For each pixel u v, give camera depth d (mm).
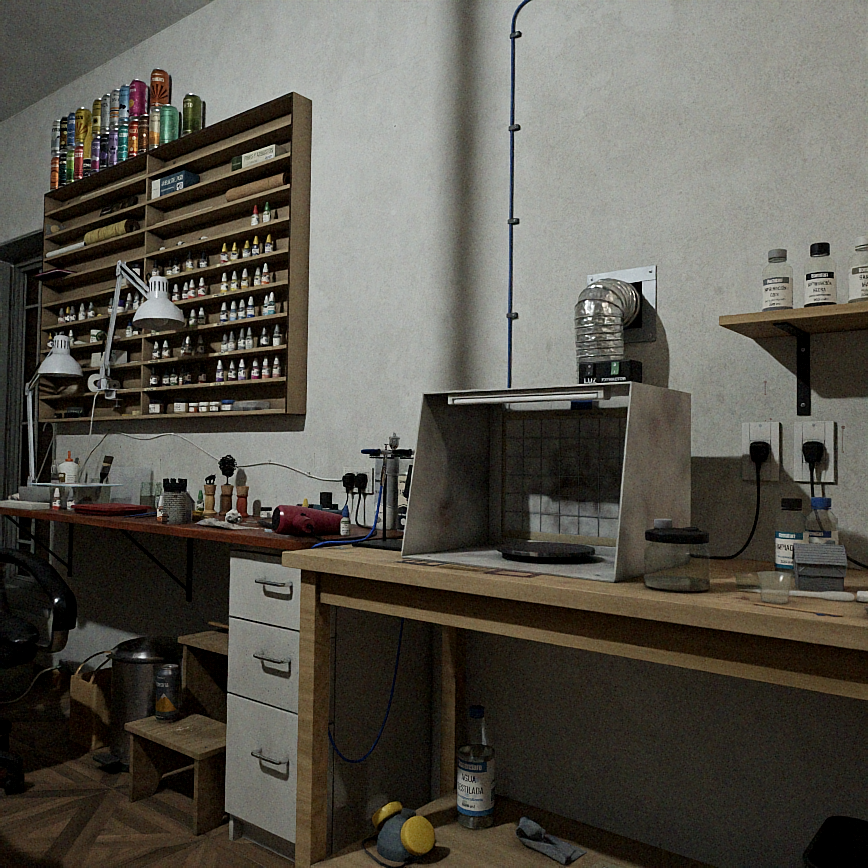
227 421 2714
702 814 1665
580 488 1651
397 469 2175
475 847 1663
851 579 1349
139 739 2281
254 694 1984
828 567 1214
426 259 2187
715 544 1667
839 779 1507
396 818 1650
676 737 1705
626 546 1304
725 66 1689
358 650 1893
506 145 2033
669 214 1755
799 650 1043
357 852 1635
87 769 2496
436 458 1639
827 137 1559
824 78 1566
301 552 1619
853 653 1003
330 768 1820
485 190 2070
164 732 2211
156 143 2931
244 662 2012
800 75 1594
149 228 2914
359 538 1902
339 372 2383
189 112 2797
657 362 1761
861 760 1485
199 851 1990
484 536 1772
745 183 1654
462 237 2112
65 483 2878
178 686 2308
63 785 2374
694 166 1724
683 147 1740
